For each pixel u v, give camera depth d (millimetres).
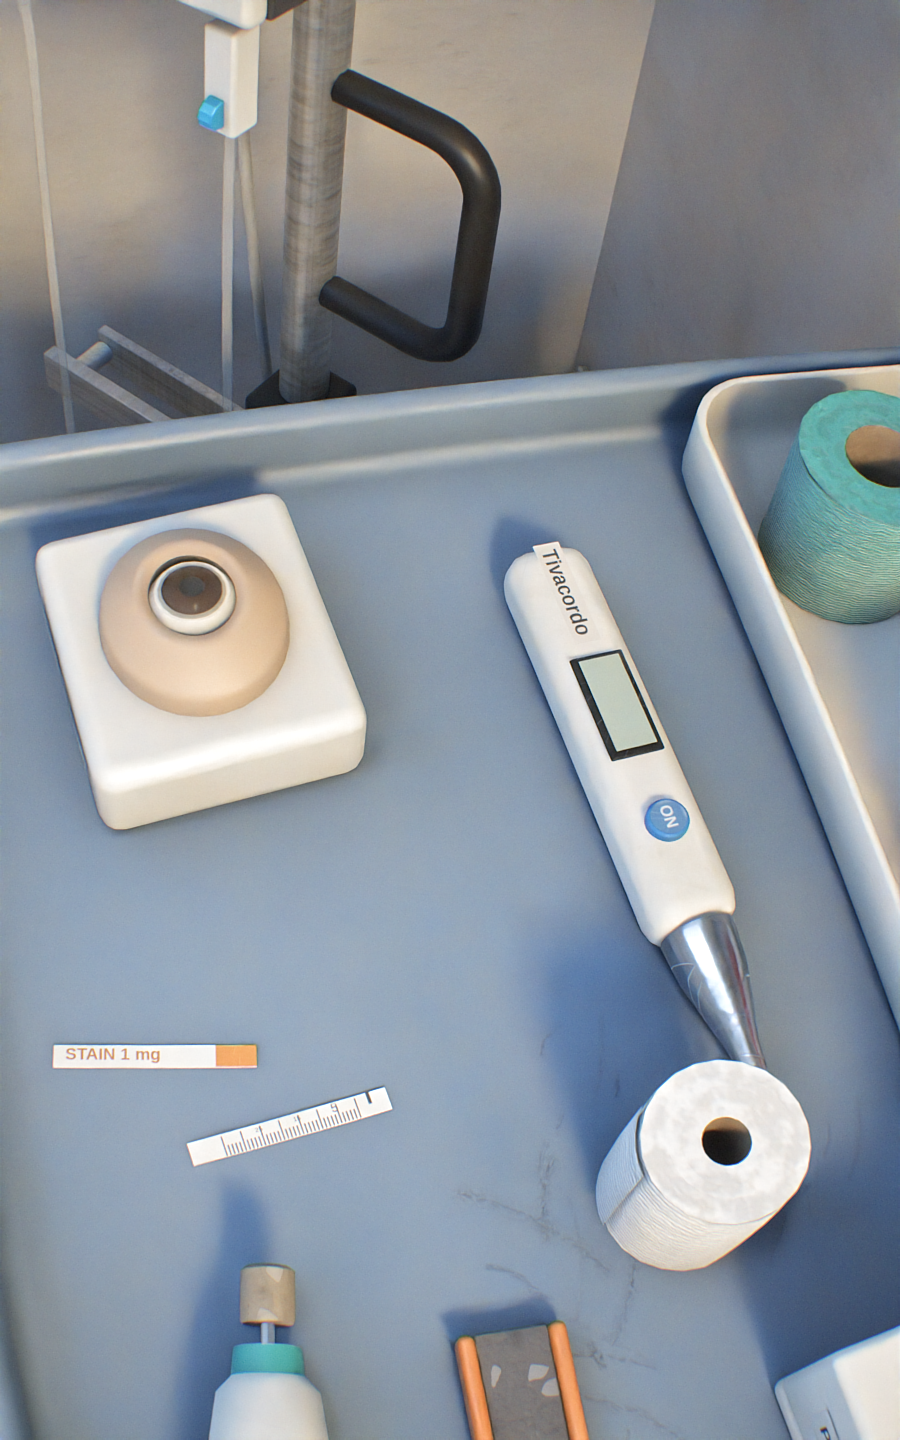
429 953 421
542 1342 361
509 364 1195
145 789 413
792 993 424
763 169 832
